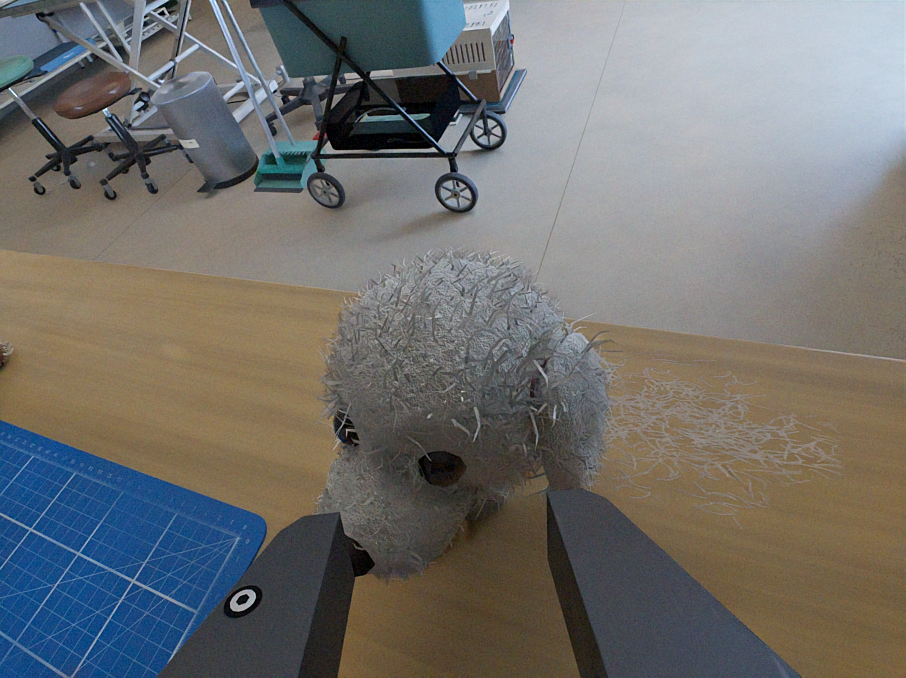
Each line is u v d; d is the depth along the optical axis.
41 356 0.413
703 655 0.085
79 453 0.330
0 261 0.543
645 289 1.251
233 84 2.736
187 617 0.245
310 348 0.353
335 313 0.371
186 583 0.257
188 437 0.323
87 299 0.454
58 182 2.525
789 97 1.670
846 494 0.222
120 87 1.969
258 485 0.289
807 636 0.192
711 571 0.214
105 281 0.468
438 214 1.639
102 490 0.307
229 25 3.884
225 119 1.929
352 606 0.235
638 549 0.109
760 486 0.232
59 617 0.258
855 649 0.186
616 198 1.506
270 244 1.730
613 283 1.286
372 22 1.246
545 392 0.163
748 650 0.085
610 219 1.449
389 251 1.565
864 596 0.196
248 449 0.307
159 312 0.418
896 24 1.849
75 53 3.591
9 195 2.562
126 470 0.313
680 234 1.351
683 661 0.084
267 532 0.269
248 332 0.377
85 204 2.276
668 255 1.310
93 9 4.070
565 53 2.249
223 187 2.070
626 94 1.899
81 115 1.933
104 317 0.430
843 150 1.439
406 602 0.232
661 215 1.416
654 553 0.107
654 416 0.266
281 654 0.092
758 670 0.081
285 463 0.295
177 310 0.414
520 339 0.162
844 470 0.229
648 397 0.274
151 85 2.314
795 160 1.453
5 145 3.146
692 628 0.090
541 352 0.167
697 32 2.126
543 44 2.365
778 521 0.221
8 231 2.273
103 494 0.304
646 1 2.464
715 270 1.244
